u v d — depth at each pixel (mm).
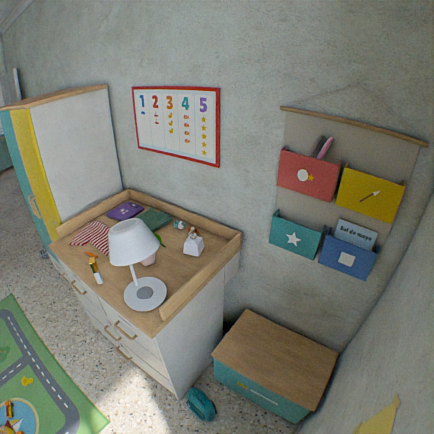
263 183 1129
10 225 3055
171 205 1535
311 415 1162
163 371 1211
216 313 1422
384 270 961
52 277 2305
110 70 1317
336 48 680
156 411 1380
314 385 1140
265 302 1514
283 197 1094
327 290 1196
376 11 535
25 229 2978
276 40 777
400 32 530
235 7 778
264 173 1101
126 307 1013
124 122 1469
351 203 853
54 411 1267
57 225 1489
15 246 2679
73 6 1204
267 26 763
